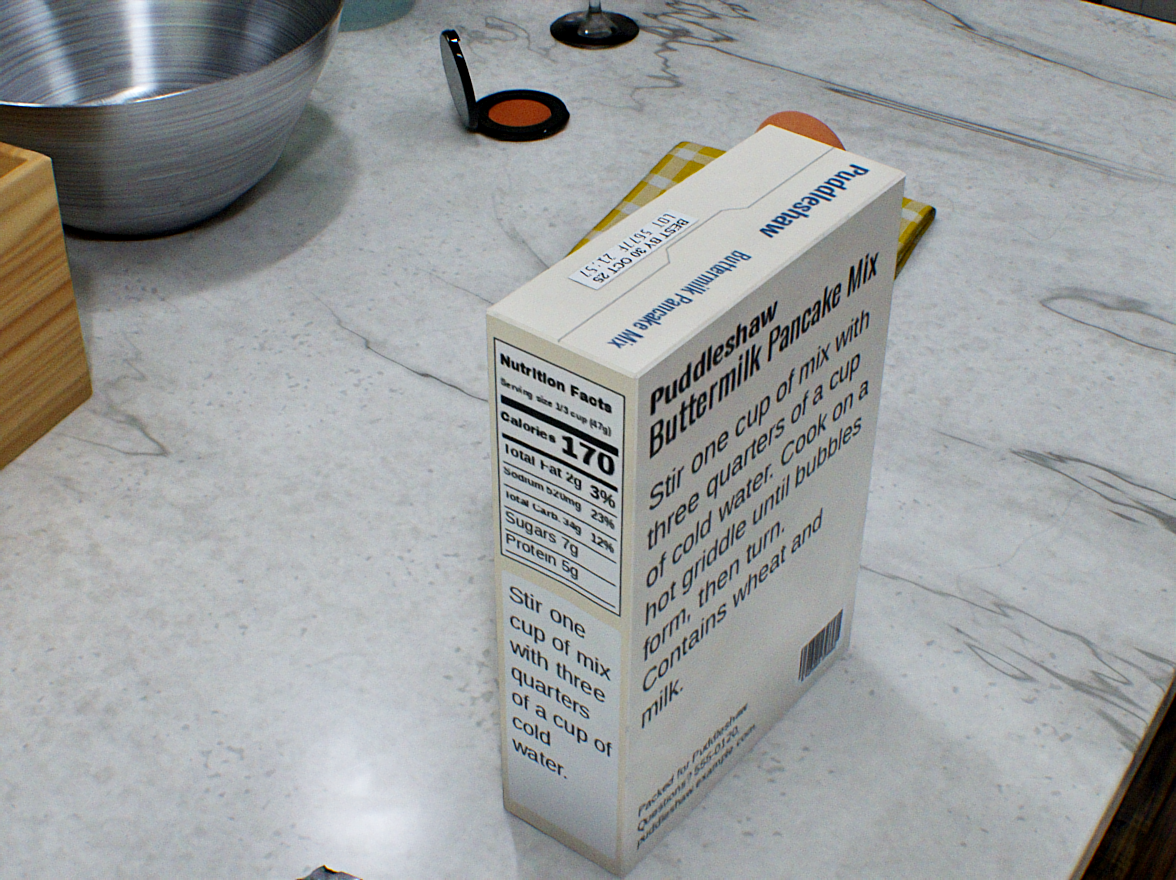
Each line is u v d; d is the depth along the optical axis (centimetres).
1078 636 73.7
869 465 67.4
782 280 55.9
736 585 62.0
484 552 77.9
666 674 60.1
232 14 106.1
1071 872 64.0
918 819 66.0
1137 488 81.5
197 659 72.5
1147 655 72.8
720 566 60.4
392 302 93.3
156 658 72.5
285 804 66.4
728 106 111.0
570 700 60.4
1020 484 81.7
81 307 92.9
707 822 65.9
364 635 73.7
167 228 97.9
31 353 81.7
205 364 88.9
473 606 75.2
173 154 90.7
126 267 96.0
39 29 104.4
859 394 64.2
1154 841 181.8
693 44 118.1
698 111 110.4
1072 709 70.4
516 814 66.0
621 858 63.1
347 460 82.9
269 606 75.0
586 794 62.5
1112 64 116.9
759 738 69.0
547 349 52.7
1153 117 110.9
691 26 120.3
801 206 58.4
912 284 95.0
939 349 90.2
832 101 111.7
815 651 70.2
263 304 93.2
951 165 105.4
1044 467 82.7
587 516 55.3
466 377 88.1
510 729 63.5
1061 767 68.0
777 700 69.0
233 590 75.8
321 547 78.0
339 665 72.3
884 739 69.2
